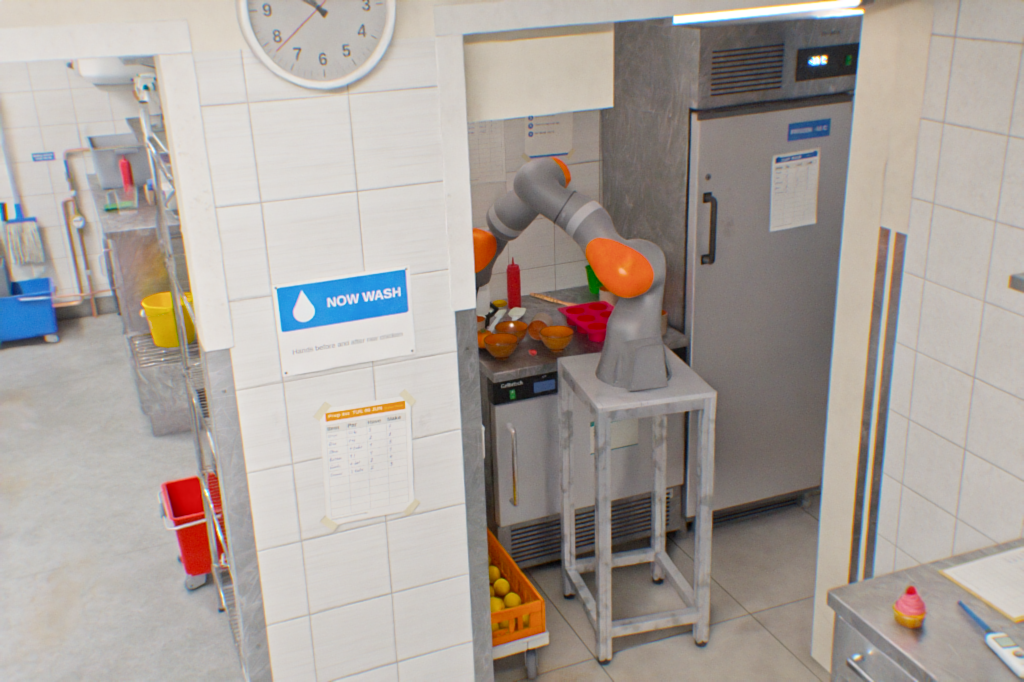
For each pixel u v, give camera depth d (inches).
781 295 159.87
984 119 104.17
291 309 93.23
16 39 79.34
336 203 91.87
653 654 147.07
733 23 145.71
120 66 245.68
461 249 97.22
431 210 95.21
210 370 92.53
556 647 149.04
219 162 87.31
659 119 154.34
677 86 148.56
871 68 116.72
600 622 142.62
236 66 85.46
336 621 105.41
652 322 135.67
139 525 183.30
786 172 153.06
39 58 80.23
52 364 251.15
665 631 151.55
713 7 98.68
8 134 260.56
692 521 172.26
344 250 93.47
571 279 178.75
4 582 169.53
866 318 123.88
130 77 247.81
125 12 81.48
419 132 92.54
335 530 102.11
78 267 275.73
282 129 88.27
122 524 183.84
